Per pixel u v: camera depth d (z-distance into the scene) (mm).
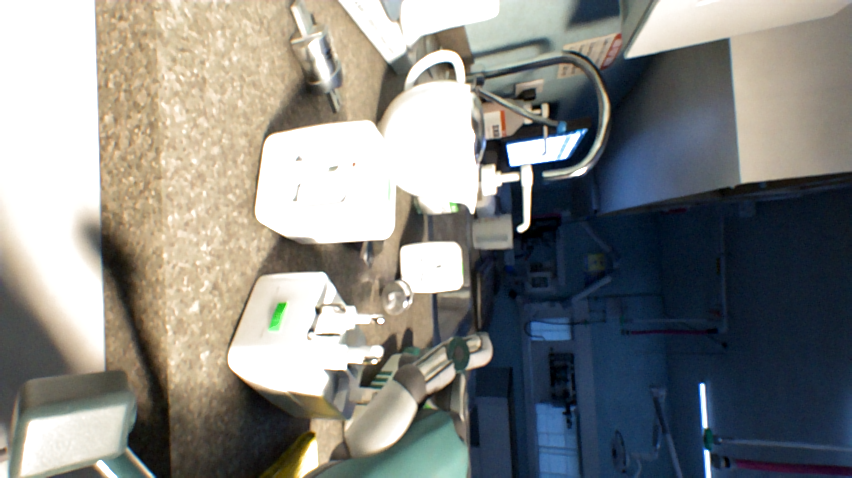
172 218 157
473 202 384
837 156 586
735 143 631
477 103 363
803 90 599
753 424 2353
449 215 993
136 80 158
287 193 199
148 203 155
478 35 789
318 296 191
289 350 169
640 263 3825
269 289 193
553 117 1422
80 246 169
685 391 3367
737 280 2432
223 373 178
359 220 193
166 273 153
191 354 162
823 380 1767
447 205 493
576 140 1206
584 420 3956
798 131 601
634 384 3831
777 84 610
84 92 169
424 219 562
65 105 173
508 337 4221
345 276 304
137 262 156
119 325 159
